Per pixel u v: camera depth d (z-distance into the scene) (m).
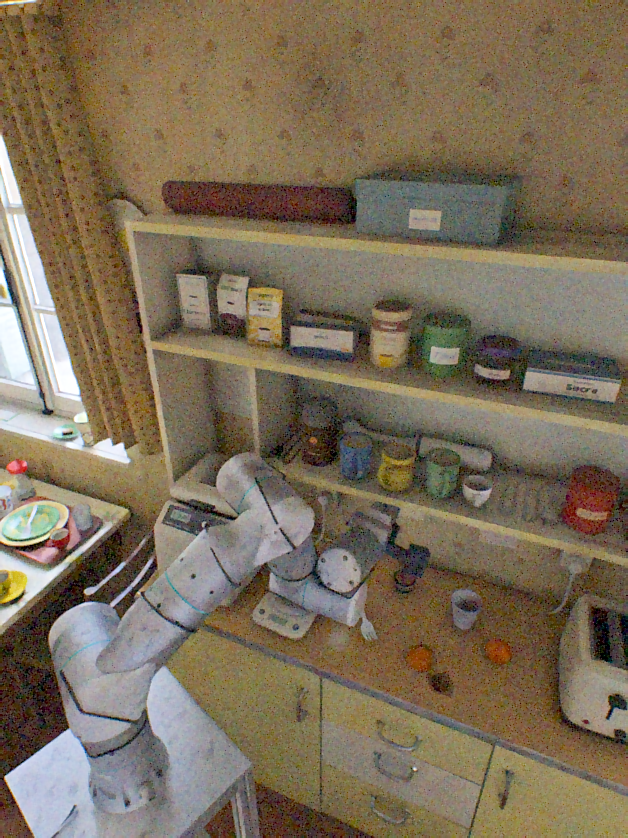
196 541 0.888
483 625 1.462
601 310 1.134
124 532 2.262
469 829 1.469
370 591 1.568
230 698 1.628
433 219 1.017
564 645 1.310
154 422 1.804
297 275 1.381
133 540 2.262
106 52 1.327
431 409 1.402
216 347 1.330
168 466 1.568
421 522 1.601
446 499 1.283
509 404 1.065
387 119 1.143
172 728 1.188
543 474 1.359
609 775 1.133
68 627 0.917
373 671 1.345
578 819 1.236
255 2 1.143
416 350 1.304
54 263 1.585
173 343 1.355
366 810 1.606
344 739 1.478
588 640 1.200
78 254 1.520
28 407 2.371
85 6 1.295
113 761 0.988
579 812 1.224
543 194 1.091
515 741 1.195
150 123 1.366
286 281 1.402
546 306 1.174
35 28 1.209
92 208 1.436
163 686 1.275
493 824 1.379
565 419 1.031
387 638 1.429
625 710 1.094
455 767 1.334
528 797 1.273
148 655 0.846
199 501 1.494
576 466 1.314
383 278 1.293
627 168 1.016
